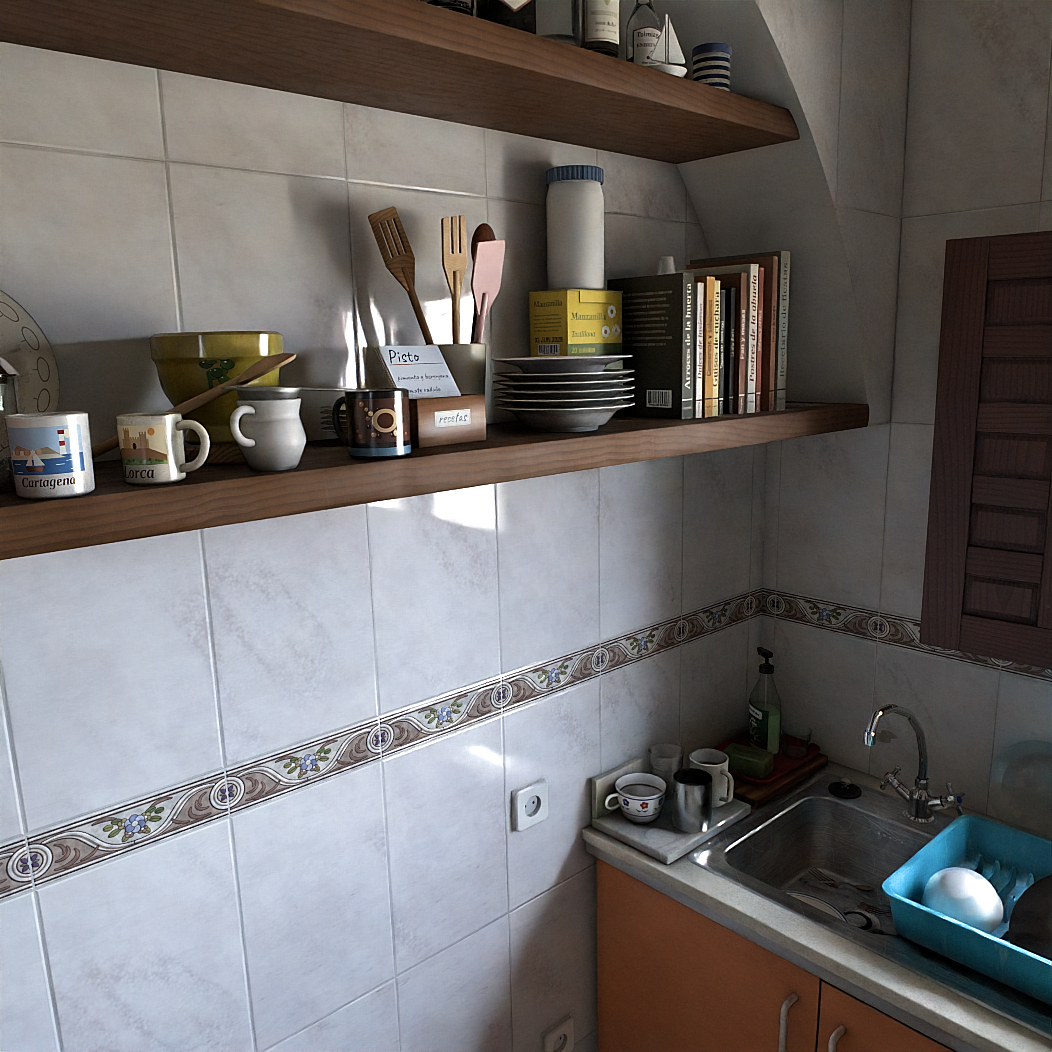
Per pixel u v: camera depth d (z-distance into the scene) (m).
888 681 1.907
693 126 1.409
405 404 1.024
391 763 1.437
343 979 1.430
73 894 1.122
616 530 1.730
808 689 2.059
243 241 1.157
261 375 0.946
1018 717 1.716
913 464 1.795
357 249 1.270
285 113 1.171
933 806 1.744
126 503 0.821
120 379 1.078
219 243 1.136
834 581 1.967
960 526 1.647
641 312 1.501
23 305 0.996
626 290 1.518
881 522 1.865
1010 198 1.587
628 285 1.513
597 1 1.182
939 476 1.659
